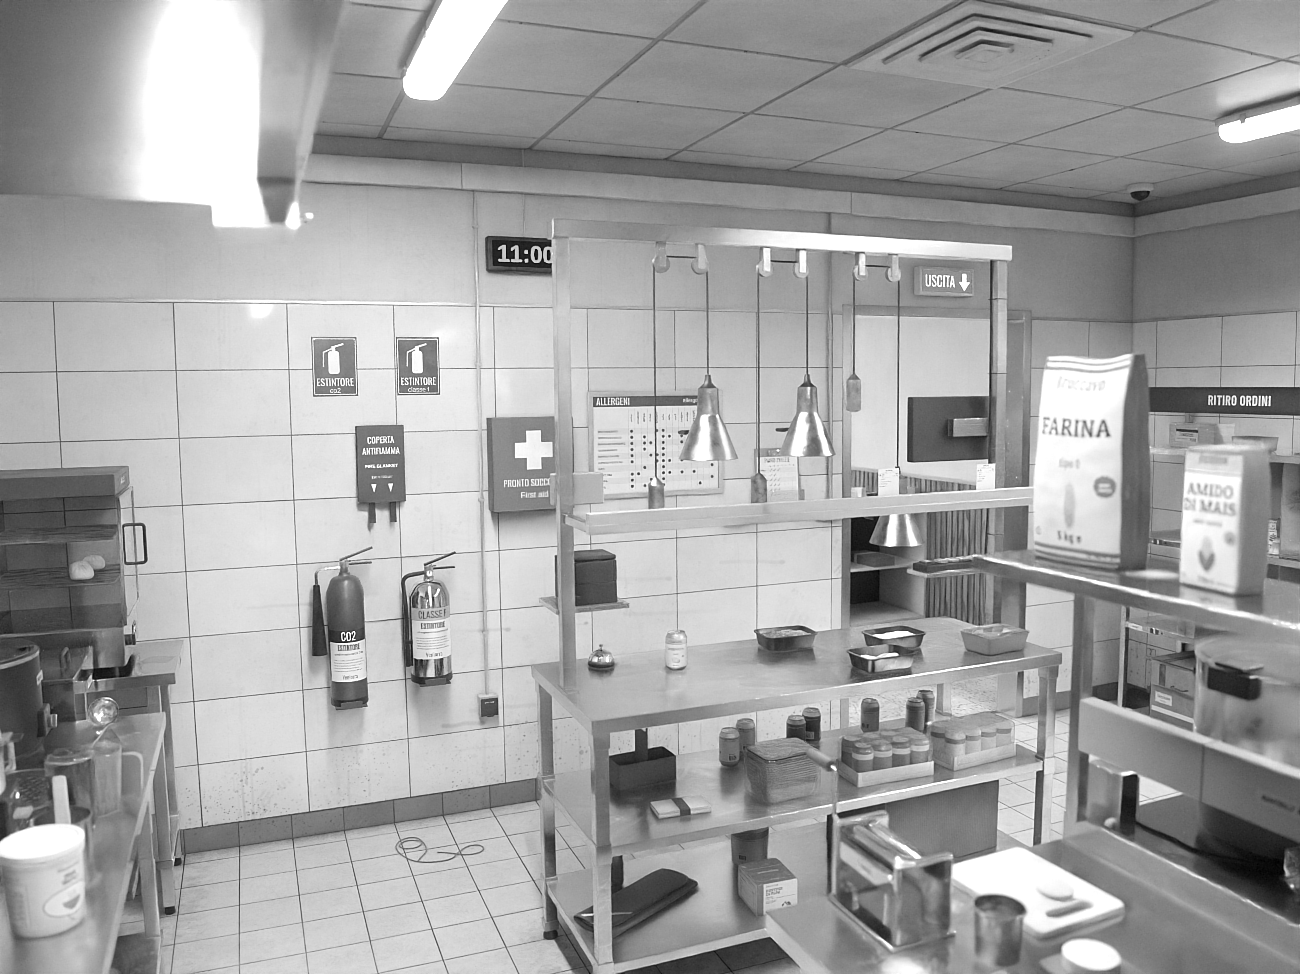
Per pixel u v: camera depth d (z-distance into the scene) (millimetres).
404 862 3738
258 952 3110
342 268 3856
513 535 4189
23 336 3457
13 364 3452
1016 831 3934
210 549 3746
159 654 3489
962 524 6814
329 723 3960
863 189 4706
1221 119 3534
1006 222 4977
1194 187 4899
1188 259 5060
